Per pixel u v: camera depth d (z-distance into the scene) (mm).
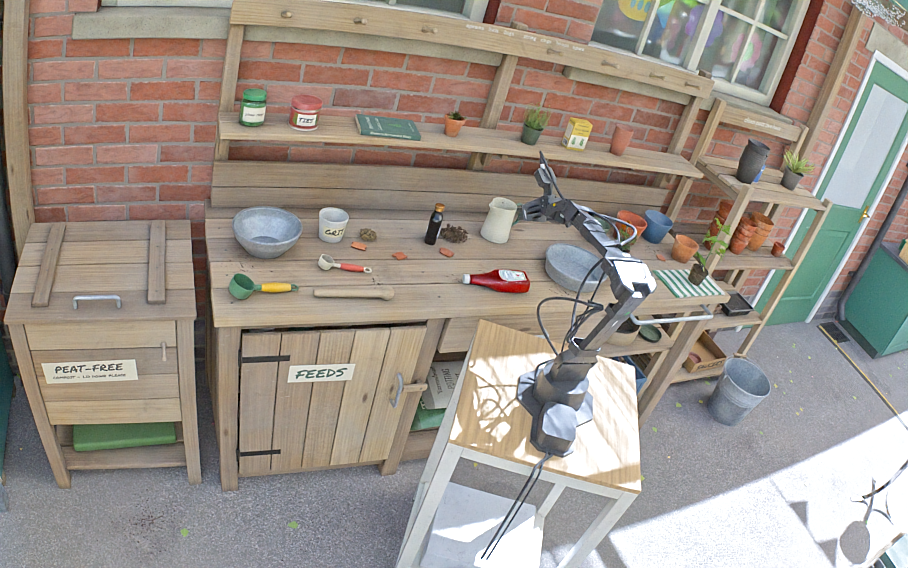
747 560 2333
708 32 2410
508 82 2080
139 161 1845
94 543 1718
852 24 2448
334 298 1746
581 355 1458
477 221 2320
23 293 1457
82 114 1659
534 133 2106
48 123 1623
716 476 2735
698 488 2647
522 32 1947
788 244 3482
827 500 2735
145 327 1577
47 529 1682
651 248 2523
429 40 1860
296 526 2042
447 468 1457
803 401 3421
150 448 2005
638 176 2685
